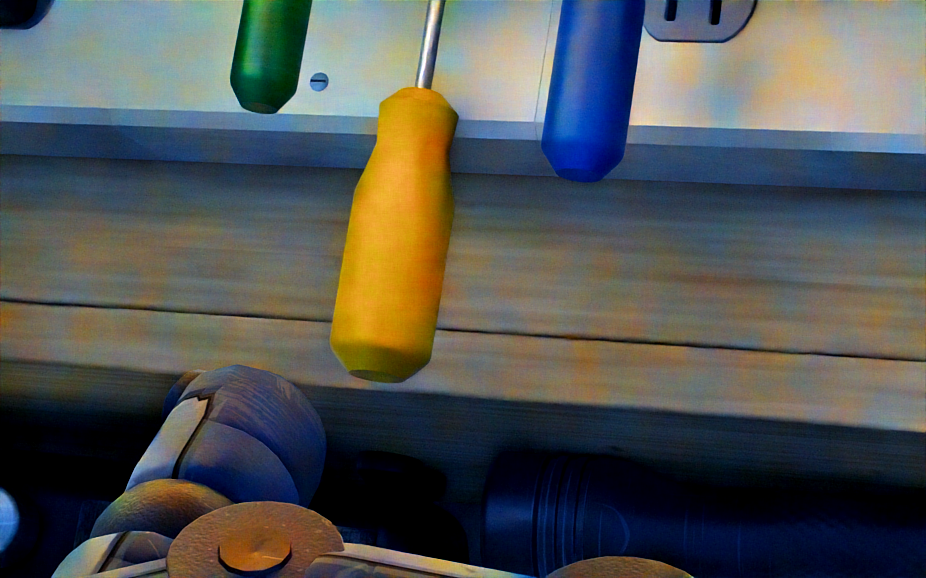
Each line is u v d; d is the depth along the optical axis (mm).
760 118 683
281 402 269
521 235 741
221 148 767
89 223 794
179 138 763
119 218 791
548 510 779
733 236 718
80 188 799
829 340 700
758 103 684
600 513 776
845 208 708
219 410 266
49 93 766
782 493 779
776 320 707
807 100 679
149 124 755
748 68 688
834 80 678
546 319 731
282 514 232
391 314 624
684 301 718
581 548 778
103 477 873
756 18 691
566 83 626
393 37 729
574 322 728
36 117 769
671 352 715
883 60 675
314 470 270
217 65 748
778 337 705
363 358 626
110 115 758
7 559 864
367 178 637
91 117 761
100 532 253
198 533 231
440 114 641
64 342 786
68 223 797
